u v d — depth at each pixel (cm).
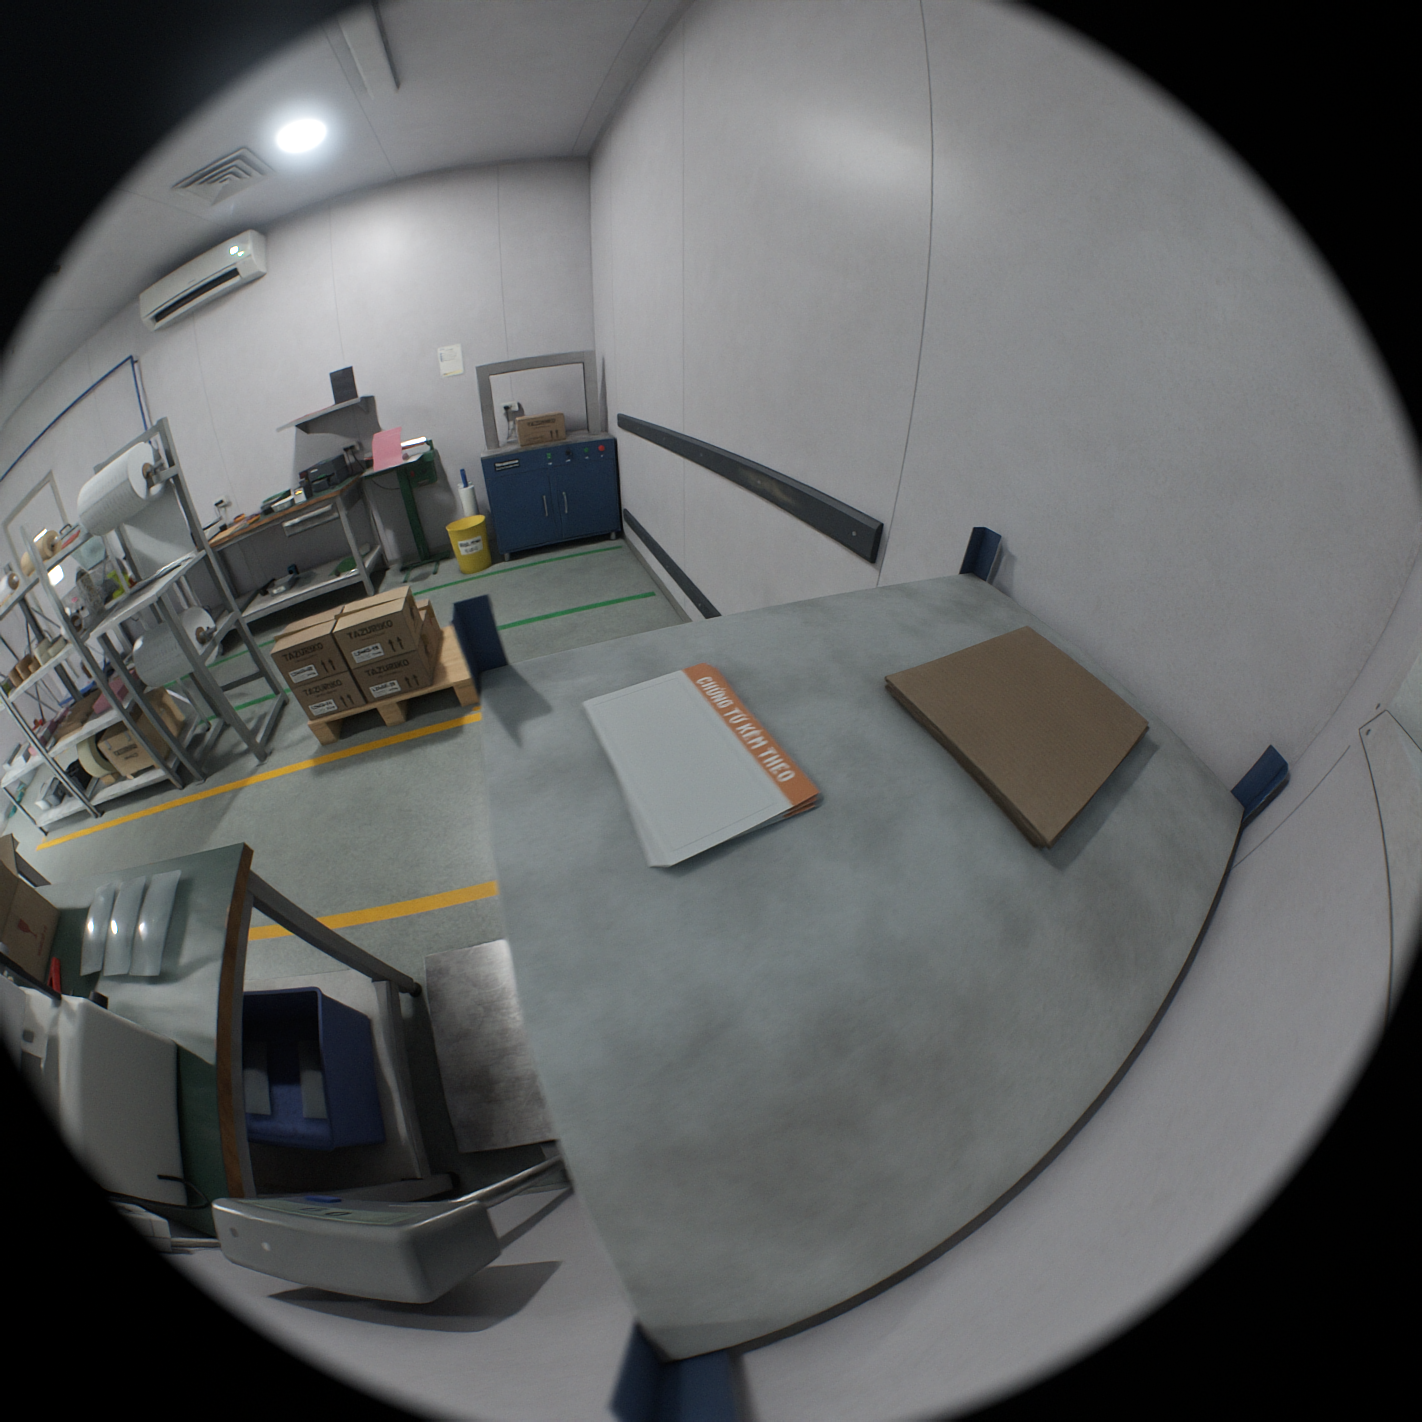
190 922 33.2
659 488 203.3
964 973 20.3
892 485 74.6
